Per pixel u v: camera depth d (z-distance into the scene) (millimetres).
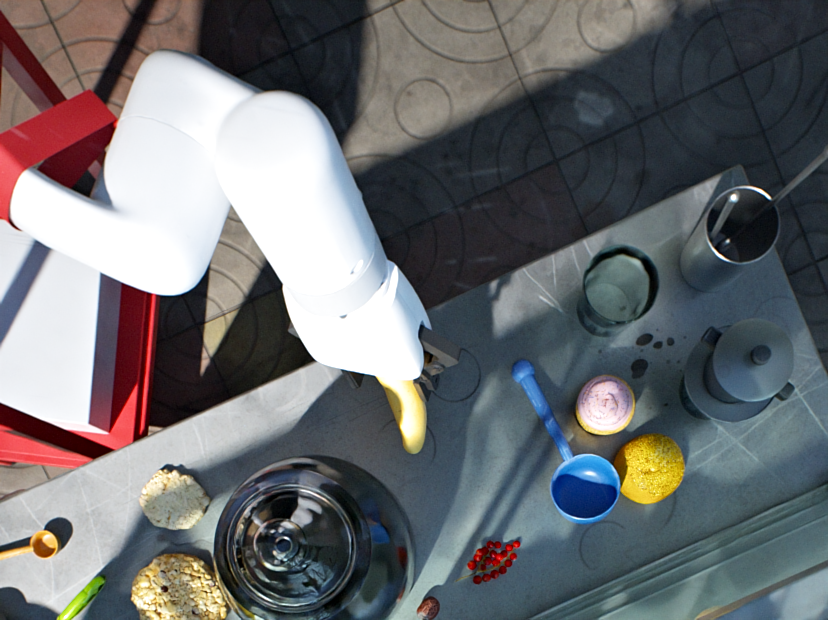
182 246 526
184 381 1750
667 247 926
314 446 928
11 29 1049
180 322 1745
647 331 929
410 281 1749
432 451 931
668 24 1737
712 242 924
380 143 1737
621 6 1734
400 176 1740
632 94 1741
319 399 926
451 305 924
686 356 931
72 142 509
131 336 1598
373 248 592
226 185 509
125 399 1602
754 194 839
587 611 941
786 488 939
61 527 927
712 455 936
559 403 931
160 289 550
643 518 938
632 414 902
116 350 1598
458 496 933
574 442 933
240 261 1742
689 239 899
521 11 1731
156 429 1753
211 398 1752
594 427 896
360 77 1731
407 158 1739
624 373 931
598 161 1746
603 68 1738
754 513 940
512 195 1746
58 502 926
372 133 1736
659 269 927
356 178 1739
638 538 939
